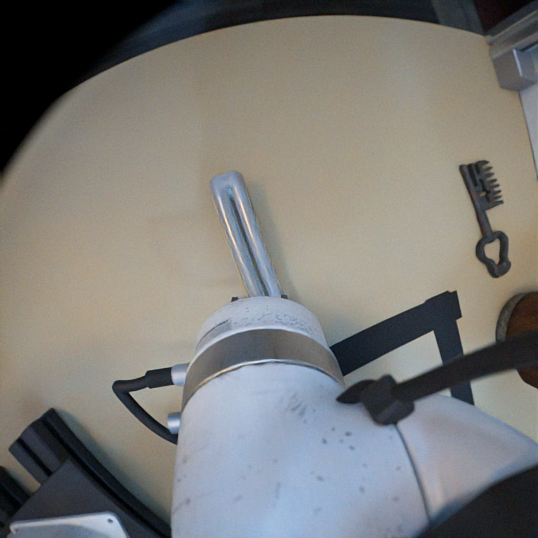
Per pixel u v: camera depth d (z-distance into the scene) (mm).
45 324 99
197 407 72
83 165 68
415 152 198
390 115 168
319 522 60
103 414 155
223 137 120
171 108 84
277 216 175
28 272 74
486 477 62
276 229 180
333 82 131
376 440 76
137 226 118
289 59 103
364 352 273
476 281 303
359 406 87
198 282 166
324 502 63
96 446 157
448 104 181
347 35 105
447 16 452
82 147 60
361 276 236
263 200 163
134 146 85
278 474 64
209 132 112
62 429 127
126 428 172
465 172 223
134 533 167
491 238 273
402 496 71
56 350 112
